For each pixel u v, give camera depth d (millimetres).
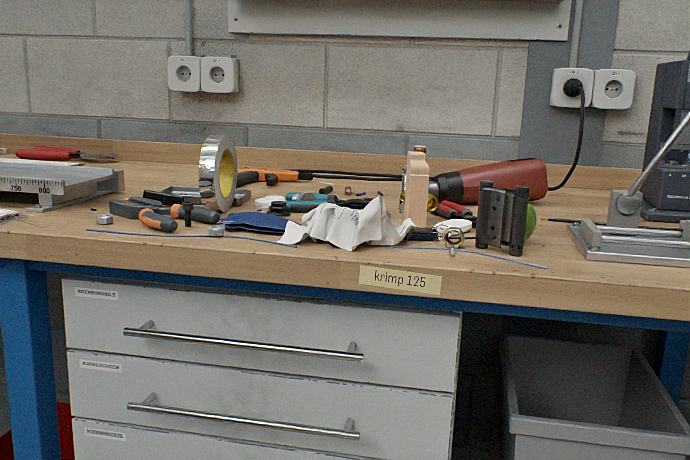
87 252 834
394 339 852
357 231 799
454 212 1018
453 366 845
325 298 879
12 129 1673
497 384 1577
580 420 1321
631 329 1492
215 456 945
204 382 920
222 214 1001
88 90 1610
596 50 1370
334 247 826
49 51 1606
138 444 965
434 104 1463
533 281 736
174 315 905
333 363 876
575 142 1419
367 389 876
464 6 1388
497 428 1603
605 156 1419
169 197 1032
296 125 1532
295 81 1510
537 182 1155
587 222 866
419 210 932
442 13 1400
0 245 856
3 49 1628
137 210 938
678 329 777
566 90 1341
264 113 1540
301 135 1535
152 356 927
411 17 1413
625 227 878
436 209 1051
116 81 1591
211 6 1507
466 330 1566
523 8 1367
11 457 1359
